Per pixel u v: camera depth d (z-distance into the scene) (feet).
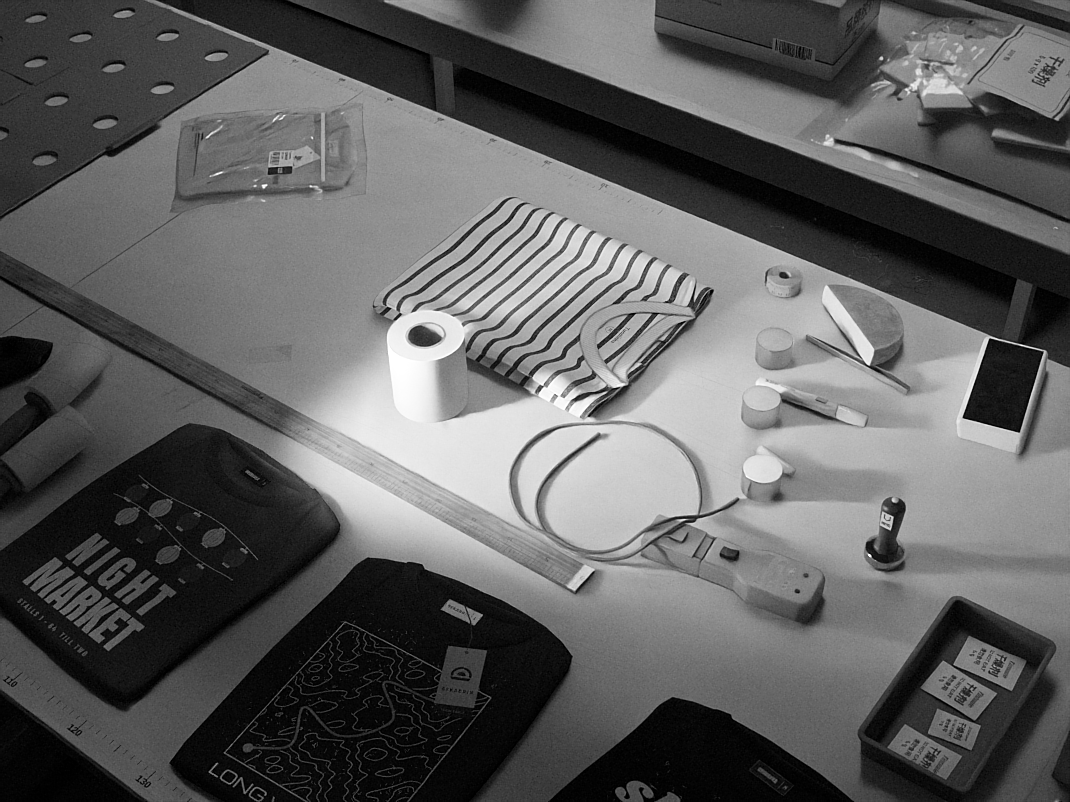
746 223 11.421
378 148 7.325
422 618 5.148
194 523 5.487
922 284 10.843
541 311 6.290
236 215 6.957
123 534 5.457
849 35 3.692
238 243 6.802
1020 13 10.888
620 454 5.774
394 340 5.793
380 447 5.834
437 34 3.913
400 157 7.264
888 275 10.927
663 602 5.245
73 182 7.186
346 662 5.018
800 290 6.460
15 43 8.111
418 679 4.961
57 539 5.452
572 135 12.343
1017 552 5.365
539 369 5.971
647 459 5.751
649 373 6.102
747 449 5.776
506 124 12.486
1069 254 3.124
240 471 5.717
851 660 5.042
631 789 4.643
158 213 6.985
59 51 8.034
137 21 8.244
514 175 7.131
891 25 3.891
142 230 6.892
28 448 5.626
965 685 4.919
